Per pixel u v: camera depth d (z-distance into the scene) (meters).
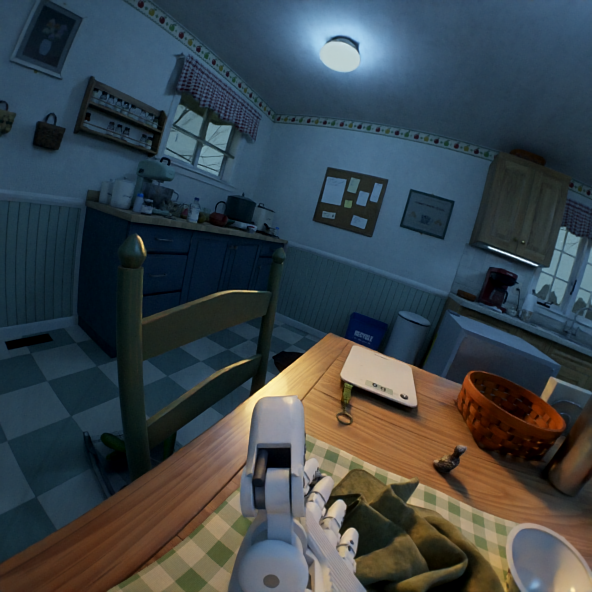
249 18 1.289
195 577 0.136
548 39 0.673
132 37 1.177
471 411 0.431
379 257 2.524
